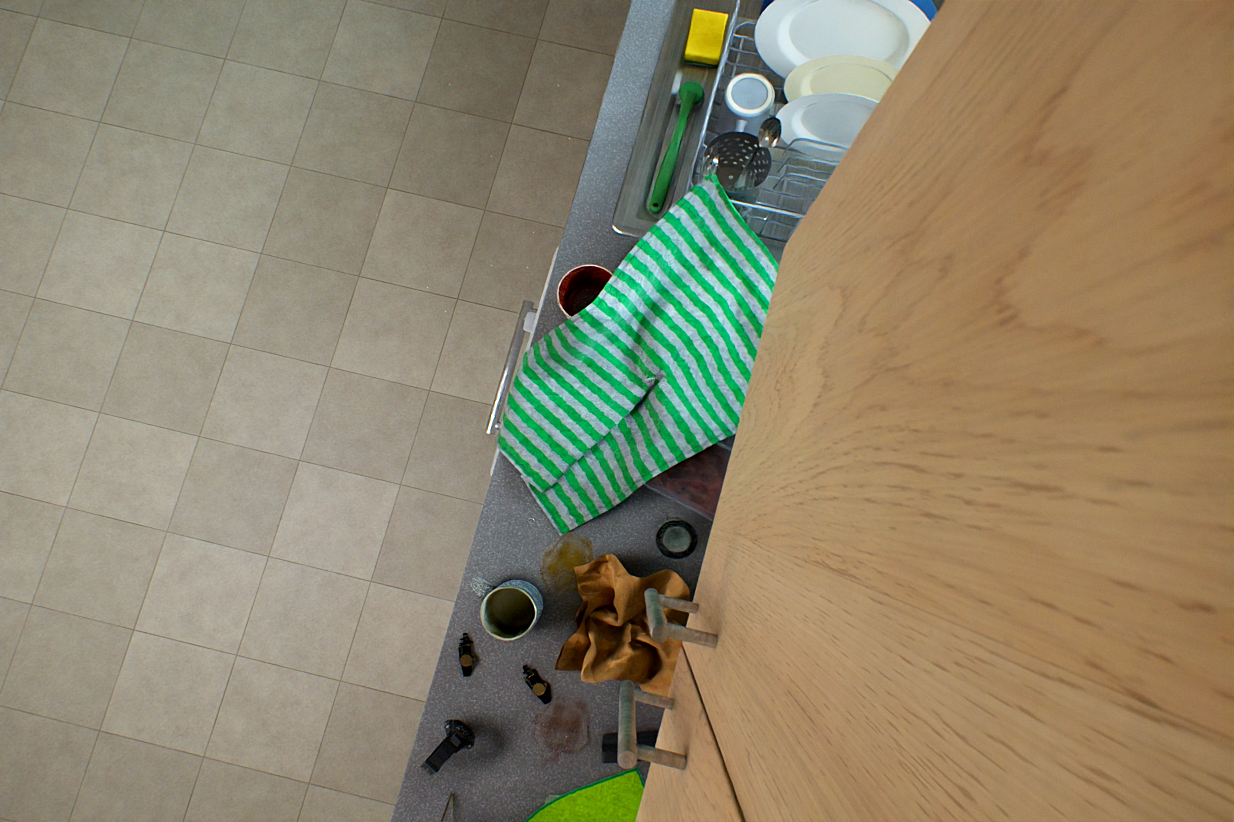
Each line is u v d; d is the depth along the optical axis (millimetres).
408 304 2164
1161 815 100
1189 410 115
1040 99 203
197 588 2075
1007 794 135
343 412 2129
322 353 2149
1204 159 128
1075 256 162
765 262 1191
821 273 460
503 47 2252
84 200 2201
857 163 441
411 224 2191
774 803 268
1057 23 206
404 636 2060
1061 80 193
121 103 2235
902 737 182
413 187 2204
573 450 1175
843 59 1071
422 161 2212
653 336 1192
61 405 2133
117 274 2176
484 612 1115
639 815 615
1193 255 124
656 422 1157
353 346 2151
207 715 2037
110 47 2255
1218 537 103
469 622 1176
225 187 2205
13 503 2103
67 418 2129
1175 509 113
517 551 1188
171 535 2092
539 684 1156
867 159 415
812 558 306
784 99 1276
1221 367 111
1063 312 161
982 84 255
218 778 2019
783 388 484
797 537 340
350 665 2051
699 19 1258
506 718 1159
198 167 2212
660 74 1273
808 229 564
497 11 2265
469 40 2255
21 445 2121
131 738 2031
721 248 1186
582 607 1129
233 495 2104
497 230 2188
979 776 145
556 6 2267
